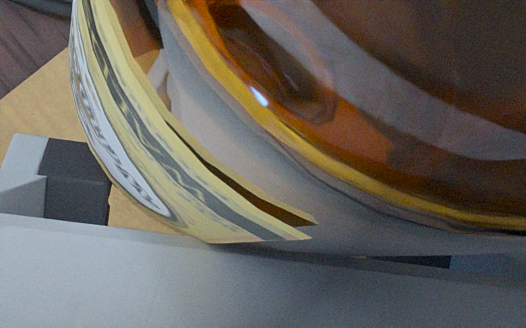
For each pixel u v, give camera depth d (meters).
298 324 0.151
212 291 0.156
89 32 0.123
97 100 0.142
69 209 0.205
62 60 0.310
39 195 0.203
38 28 0.316
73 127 0.309
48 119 0.309
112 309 0.151
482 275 0.166
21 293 0.152
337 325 0.151
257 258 0.164
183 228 0.164
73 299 0.152
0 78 0.314
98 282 0.156
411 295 0.159
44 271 0.157
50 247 0.162
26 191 0.200
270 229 0.110
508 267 0.190
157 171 0.129
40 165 0.208
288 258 0.165
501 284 0.163
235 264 0.162
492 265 0.193
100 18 0.107
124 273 0.158
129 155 0.140
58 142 0.215
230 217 0.118
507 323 0.155
